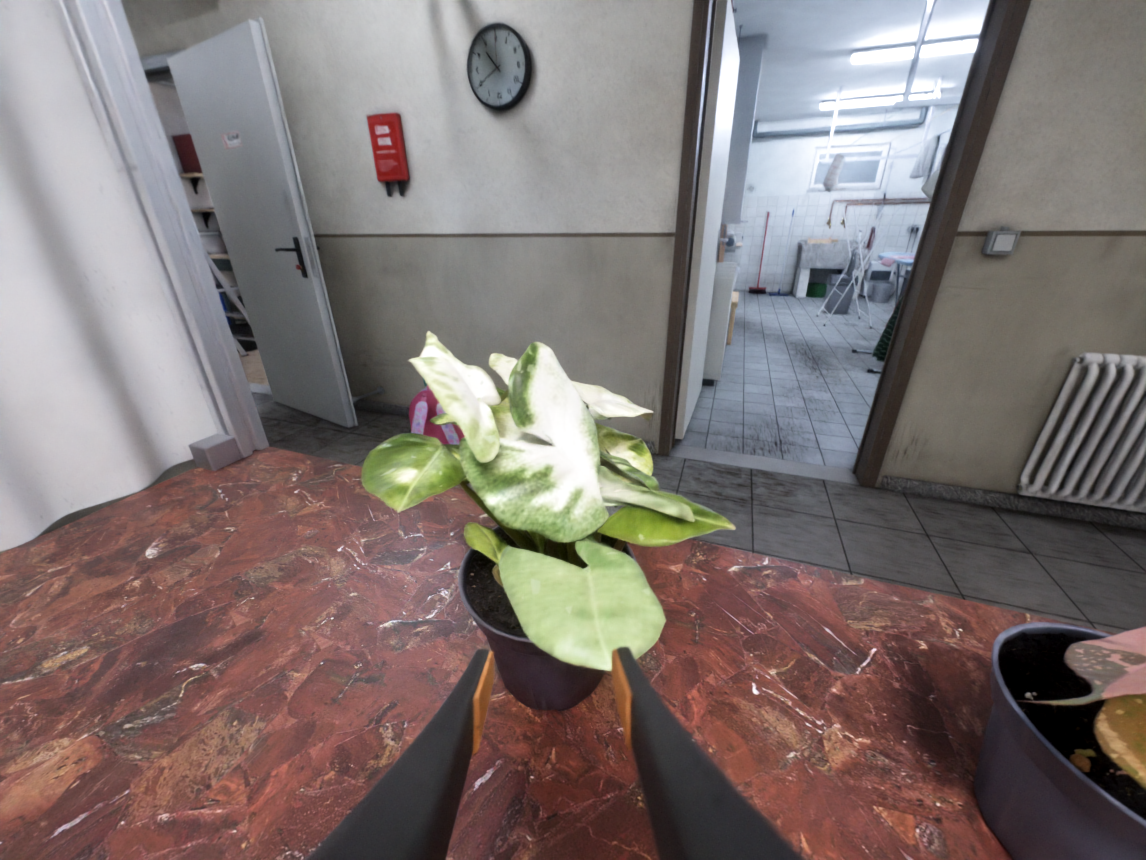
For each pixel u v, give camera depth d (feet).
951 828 0.792
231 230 8.685
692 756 0.227
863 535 5.807
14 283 1.464
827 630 1.175
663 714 0.266
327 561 1.440
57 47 1.507
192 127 8.111
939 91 15.542
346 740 0.940
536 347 0.696
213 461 1.965
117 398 1.755
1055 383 5.581
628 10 5.568
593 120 6.180
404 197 7.614
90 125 1.603
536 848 0.774
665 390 7.338
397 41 6.652
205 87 7.459
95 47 1.449
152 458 1.915
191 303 1.799
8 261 1.444
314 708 1.003
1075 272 5.117
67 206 1.602
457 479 0.651
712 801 0.197
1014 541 5.663
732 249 23.869
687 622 1.204
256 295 9.083
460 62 6.469
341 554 1.470
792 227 23.546
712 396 10.435
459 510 1.686
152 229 1.713
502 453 0.638
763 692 1.024
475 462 0.626
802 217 23.223
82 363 1.631
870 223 22.355
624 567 0.588
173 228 1.712
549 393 0.676
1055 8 4.411
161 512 1.698
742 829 0.182
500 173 6.901
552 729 0.955
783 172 22.746
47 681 1.070
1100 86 4.510
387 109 7.111
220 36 6.785
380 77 6.949
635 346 7.257
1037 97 4.685
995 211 5.144
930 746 0.915
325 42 7.027
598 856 0.763
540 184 6.761
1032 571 5.183
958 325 5.685
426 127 7.012
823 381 11.297
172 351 1.930
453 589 1.323
